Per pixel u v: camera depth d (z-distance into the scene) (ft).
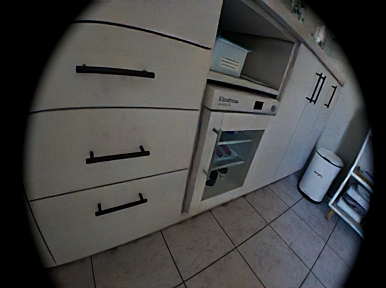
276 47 2.251
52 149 1.021
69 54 0.828
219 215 3.169
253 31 2.303
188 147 1.781
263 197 3.979
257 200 3.829
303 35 1.839
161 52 1.149
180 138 1.656
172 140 1.611
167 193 1.957
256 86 2.023
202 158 1.897
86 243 1.603
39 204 1.118
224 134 3.250
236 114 1.859
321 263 2.771
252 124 2.141
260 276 2.377
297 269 2.590
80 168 1.213
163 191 1.899
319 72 2.711
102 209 1.525
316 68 2.574
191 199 2.189
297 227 3.419
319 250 3.020
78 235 1.495
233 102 1.759
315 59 2.413
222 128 1.841
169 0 0.990
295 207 3.978
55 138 1.003
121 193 1.569
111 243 1.823
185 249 2.458
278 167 3.725
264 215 3.480
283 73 2.237
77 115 1.028
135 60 1.077
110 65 1.003
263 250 2.768
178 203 2.183
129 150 1.397
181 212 2.479
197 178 2.033
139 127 1.348
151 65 1.157
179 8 1.052
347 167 4.081
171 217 2.251
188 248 2.482
